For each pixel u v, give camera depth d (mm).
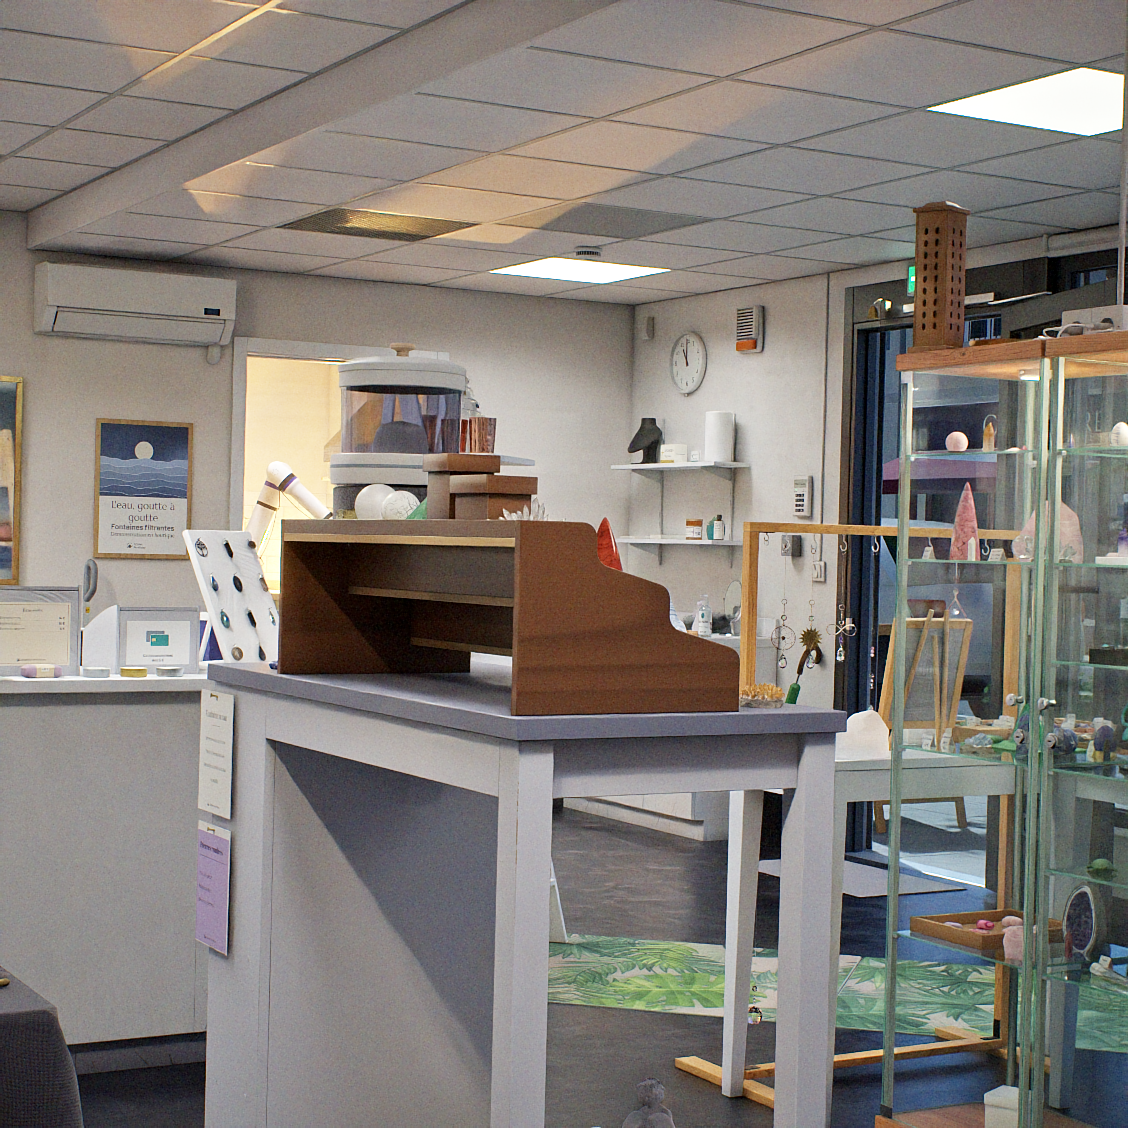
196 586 8813
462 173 6457
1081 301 6827
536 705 2536
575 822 9112
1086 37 4573
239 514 8888
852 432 8370
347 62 5607
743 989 4599
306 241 8019
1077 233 7188
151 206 7262
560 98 5336
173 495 8740
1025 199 6663
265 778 3234
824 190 6590
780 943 2761
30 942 4551
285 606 3190
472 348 9434
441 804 3386
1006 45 4662
